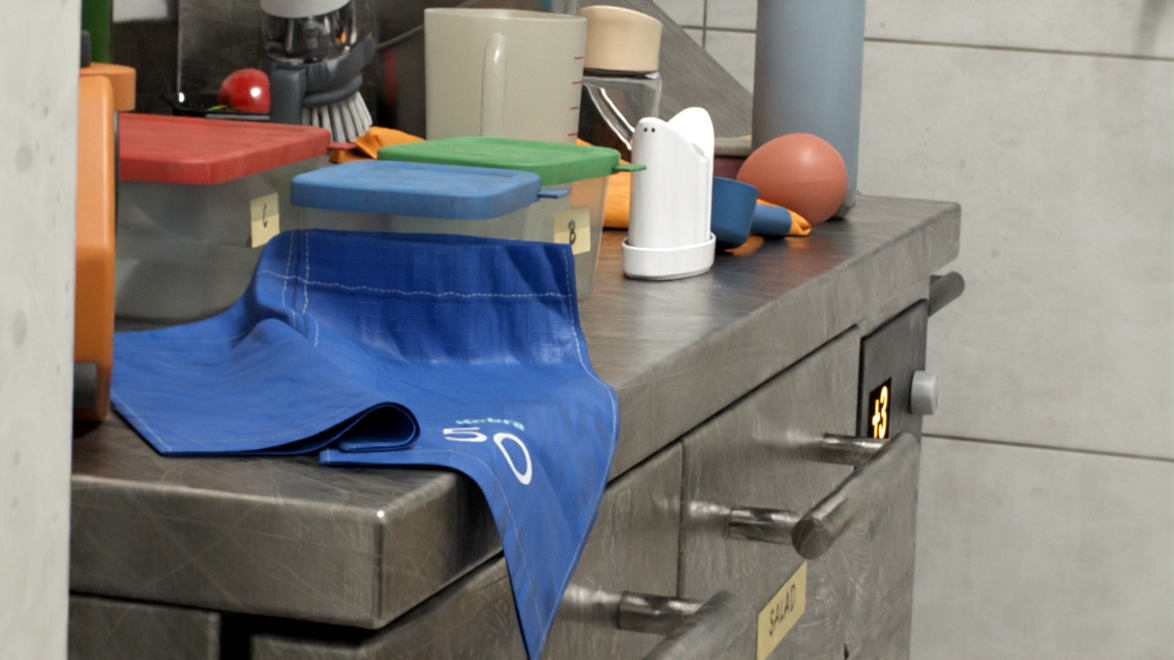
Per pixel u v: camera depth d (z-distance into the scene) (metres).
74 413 1.239
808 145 2.099
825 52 2.172
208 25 2.620
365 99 2.586
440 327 1.431
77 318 1.215
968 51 3.089
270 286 1.438
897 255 2.121
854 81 2.190
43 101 0.973
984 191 3.098
